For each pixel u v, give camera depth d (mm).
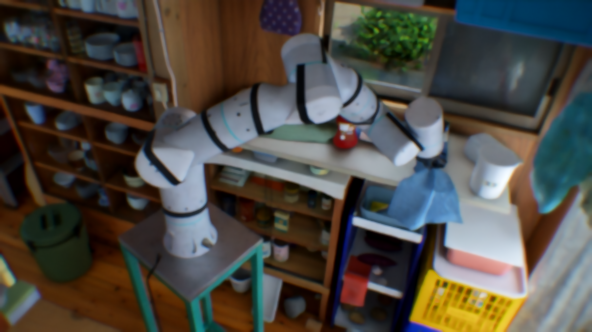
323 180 1605
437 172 1457
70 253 2192
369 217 1662
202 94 1814
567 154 1056
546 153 1099
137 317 2143
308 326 2114
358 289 1886
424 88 1699
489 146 1401
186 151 952
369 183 1883
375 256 1946
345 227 2014
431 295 1813
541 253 1701
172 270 1200
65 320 816
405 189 1468
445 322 1727
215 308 2205
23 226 2136
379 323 2126
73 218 2196
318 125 1729
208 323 1912
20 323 806
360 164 1536
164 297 2243
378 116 1134
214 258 1241
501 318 1598
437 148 1242
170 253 1248
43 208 2244
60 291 2242
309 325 2117
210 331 1953
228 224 1351
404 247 2064
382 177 1483
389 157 1171
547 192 1110
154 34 1480
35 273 2328
